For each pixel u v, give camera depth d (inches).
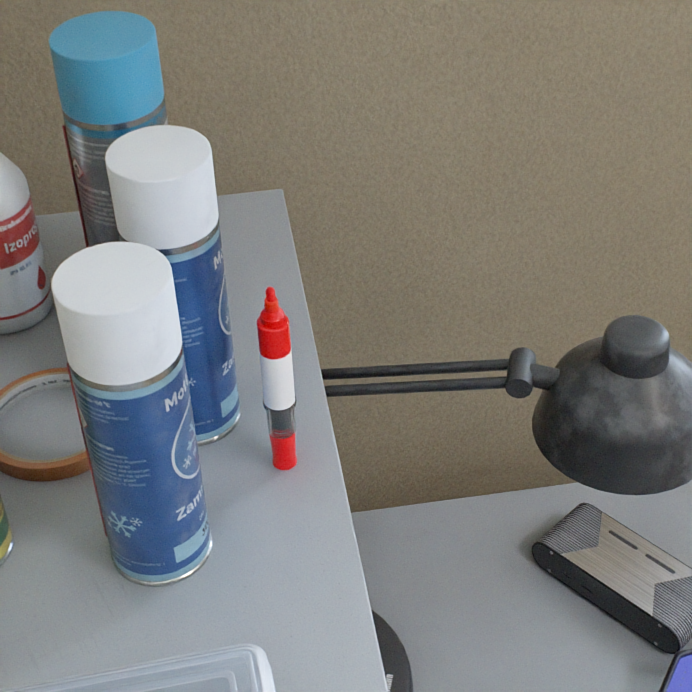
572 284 48.65
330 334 48.47
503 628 46.29
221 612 27.67
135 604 27.91
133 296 23.60
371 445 52.63
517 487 55.62
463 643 45.85
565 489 51.30
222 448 31.44
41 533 29.55
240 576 28.40
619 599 45.54
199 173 26.94
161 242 27.51
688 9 41.81
